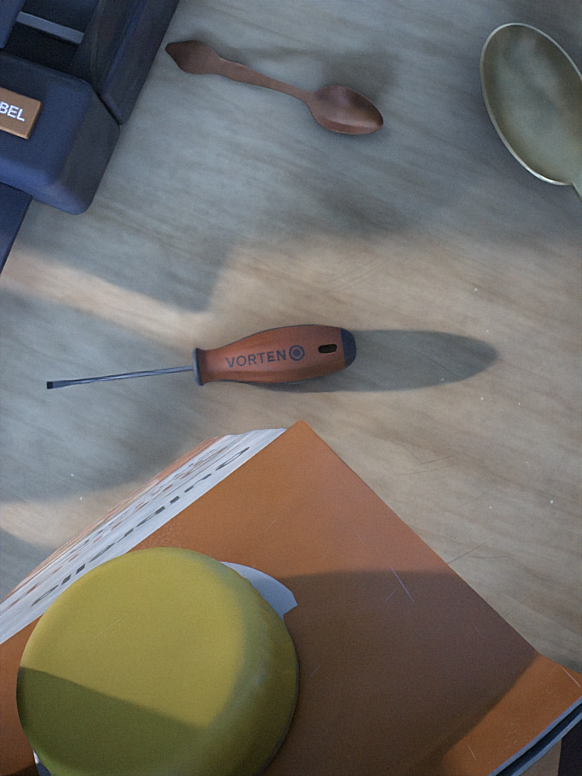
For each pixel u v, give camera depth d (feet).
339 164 1.709
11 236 1.636
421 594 0.365
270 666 0.340
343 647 0.361
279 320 1.679
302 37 1.751
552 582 1.560
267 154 1.725
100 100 1.576
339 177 1.705
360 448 1.631
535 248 1.649
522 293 1.640
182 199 1.729
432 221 1.676
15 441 1.695
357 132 1.690
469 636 0.345
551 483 1.586
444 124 1.699
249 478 0.440
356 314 1.666
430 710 0.330
